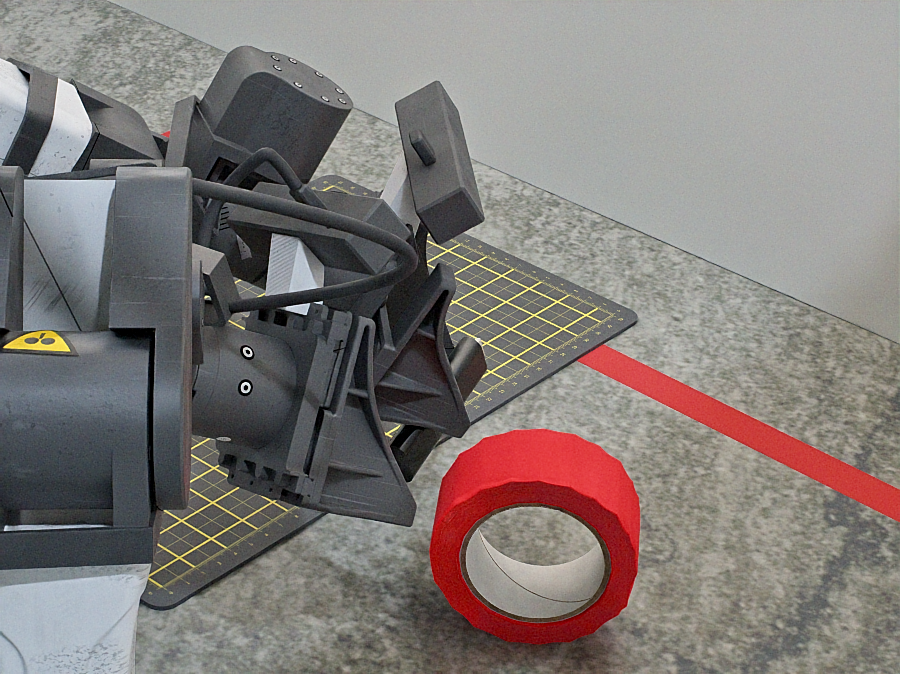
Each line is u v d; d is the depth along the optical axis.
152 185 0.803
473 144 1.760
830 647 1.277
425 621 1.284
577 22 1.640
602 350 1.535
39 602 0.779
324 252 1.128
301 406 1.122
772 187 1.577
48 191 0.827
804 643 1.279
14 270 0.799
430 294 1.252
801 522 1.377
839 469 1.425
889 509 1.391
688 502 1.390
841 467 1.427
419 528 1.358
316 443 1.134
